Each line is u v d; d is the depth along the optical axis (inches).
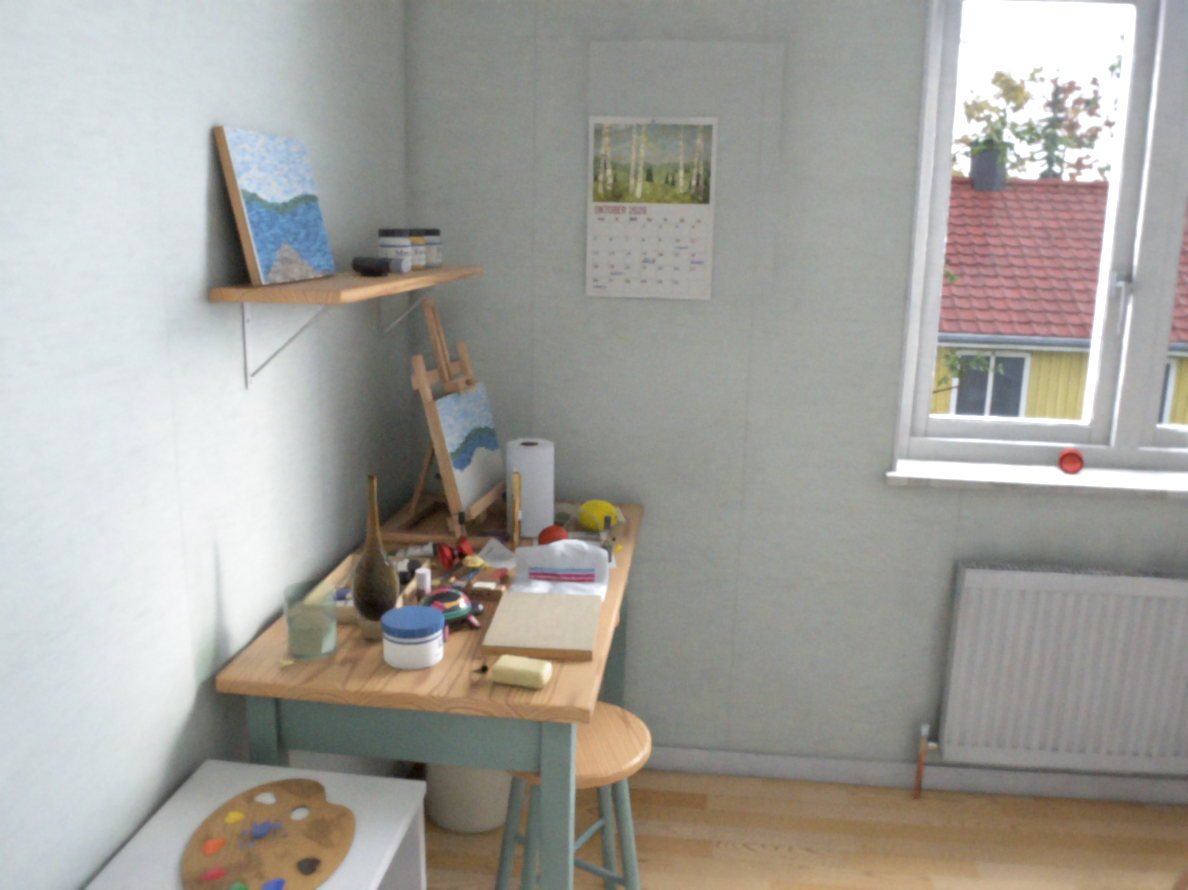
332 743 60.25
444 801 91.25
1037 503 92.69
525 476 84.62
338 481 79.23
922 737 96.42
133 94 48.27
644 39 88.08
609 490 97.58
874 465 93.83
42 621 43.34
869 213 88.95
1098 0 88.93
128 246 48.70
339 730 59.98
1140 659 91.30
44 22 41.24
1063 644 91.75
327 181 73.84
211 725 59.54
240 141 58.01
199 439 56.80
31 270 41.56
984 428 98.74
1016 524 93.36
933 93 91.47
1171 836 91.53
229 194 57.01
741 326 92.56
